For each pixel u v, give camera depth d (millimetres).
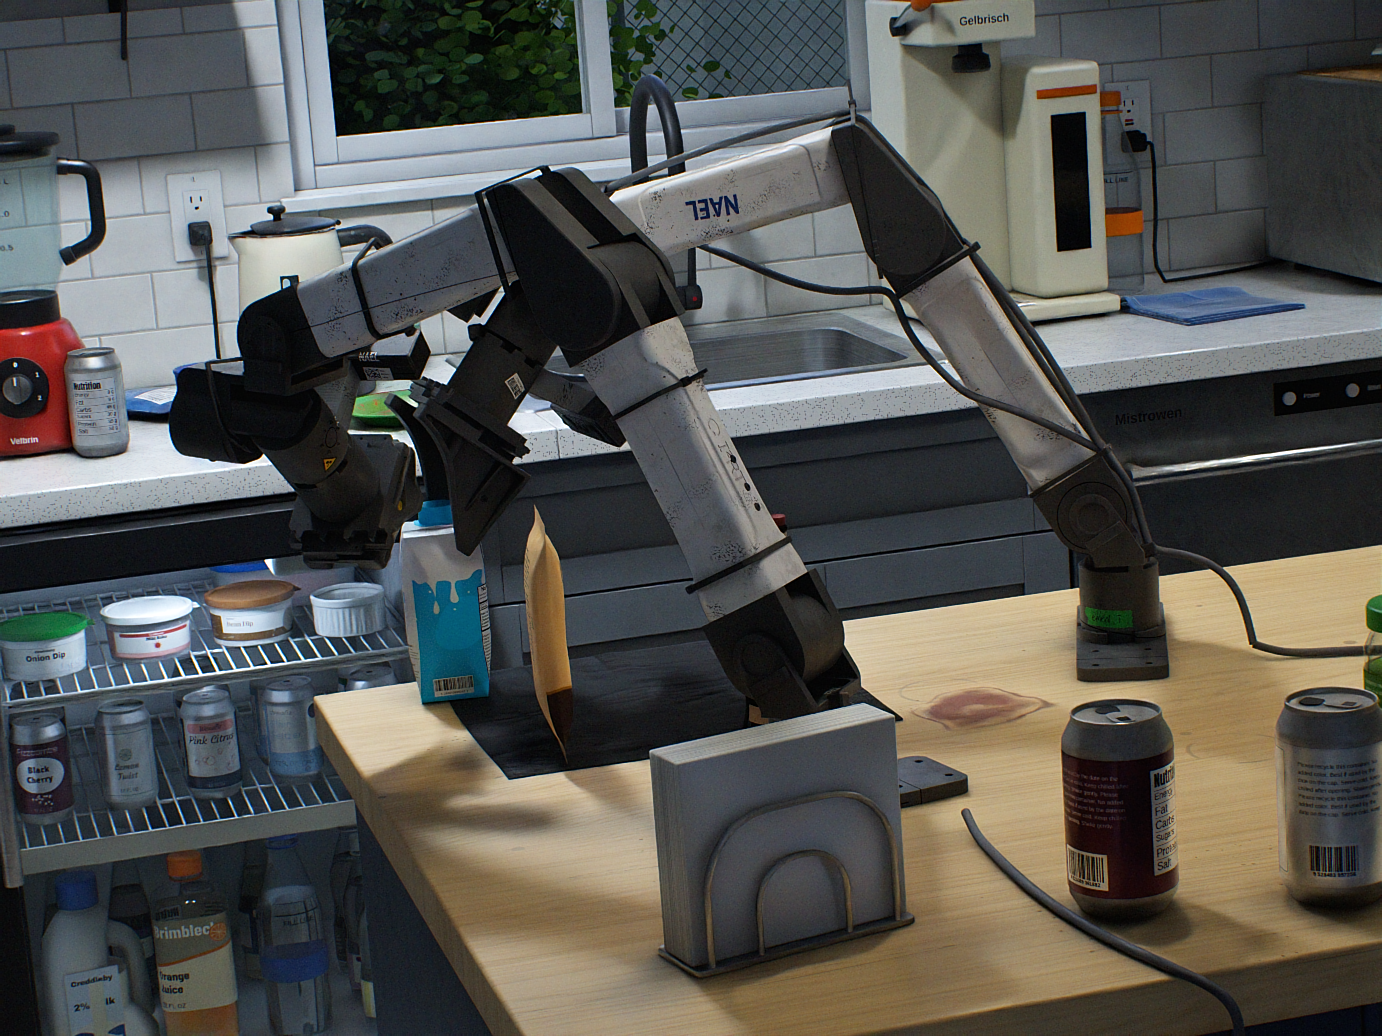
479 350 2346
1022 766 2103
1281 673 2282
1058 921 1799
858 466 3646
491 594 3543
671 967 1771
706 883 1744
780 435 3603
